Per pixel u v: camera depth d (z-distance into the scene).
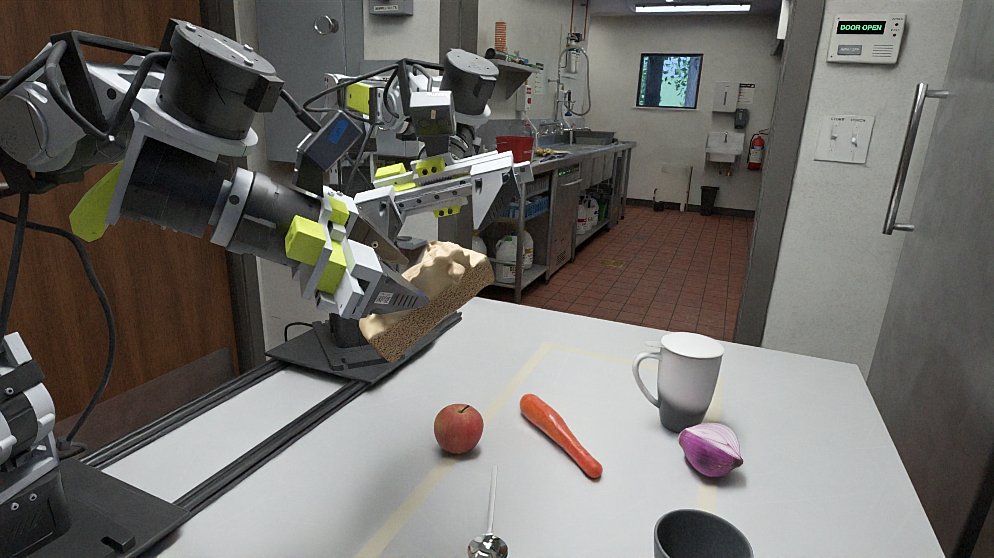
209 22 1.950
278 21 1.820
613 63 7.252
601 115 7.494
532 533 0.610
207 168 0.368
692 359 0.754
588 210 5.134
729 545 0.534
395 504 0.646
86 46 1.619
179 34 0.318
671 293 3.967
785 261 1.500
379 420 0.818
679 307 3.686
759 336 1.567
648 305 3.702
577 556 0.580
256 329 2.324
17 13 1.444
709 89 6.879
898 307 1.273
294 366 0.972
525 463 0.732
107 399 1.852
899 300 1.274
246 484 0.668
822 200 1.425
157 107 0.334
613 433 0.807
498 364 1.011
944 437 0.926
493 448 0.761
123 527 0.542
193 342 2.142
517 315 1.253
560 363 1.025
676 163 7.269
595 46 7.284
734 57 6.673
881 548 0.600
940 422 0.951
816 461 0.755
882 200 1.371
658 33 6.939
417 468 0.713
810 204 1.439
